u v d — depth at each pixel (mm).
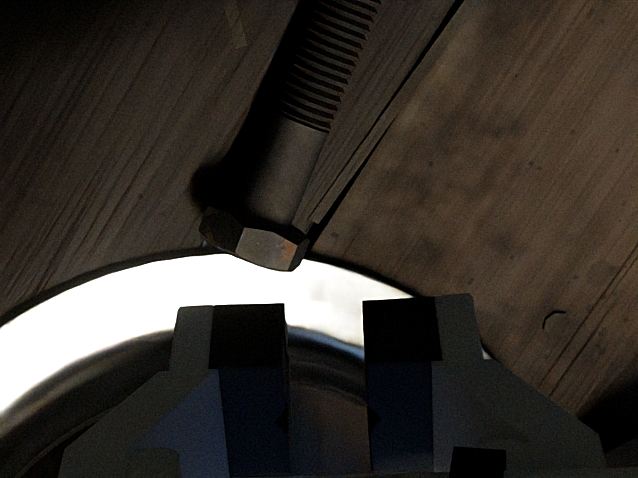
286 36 283
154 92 283
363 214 298
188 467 185
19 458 293
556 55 294
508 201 302
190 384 184
